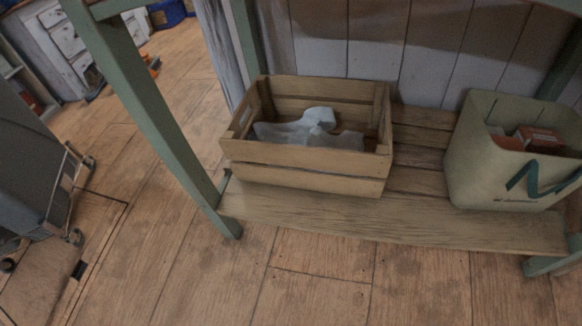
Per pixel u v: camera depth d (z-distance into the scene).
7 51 1.209
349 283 0.668
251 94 0.669
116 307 0.665
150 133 0.407
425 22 0.576
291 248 0.759
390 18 0.600
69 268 0.763
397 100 0.821
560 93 0.519
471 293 0.582
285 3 0.640
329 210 0.594
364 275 0.677
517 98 0.444
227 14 0.701
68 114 1.581
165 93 1.458
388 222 0.554
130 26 2.013
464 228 0.511
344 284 0.668
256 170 0.607
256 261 0.743
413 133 0.718
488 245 0.473
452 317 0.553
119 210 0.921
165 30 2.453
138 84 0.333
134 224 0.870
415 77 0.728
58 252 0.812
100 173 1.080
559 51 0.473
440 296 0.597
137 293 0.696
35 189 0.664
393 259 0.693
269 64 0.834
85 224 0.892
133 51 0.308
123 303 0.674
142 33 2.186
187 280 0.719
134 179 1.020
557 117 0.438
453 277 0.623
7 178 0.553
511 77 0.600
